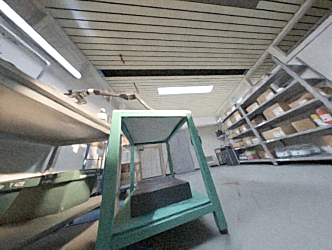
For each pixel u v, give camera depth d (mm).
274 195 773
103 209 408
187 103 3720
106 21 1485
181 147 3770
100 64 1929
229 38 1869
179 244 464
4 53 815
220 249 404
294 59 1795
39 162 919
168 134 1315
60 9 1248
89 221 872
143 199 560
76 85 1475
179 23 1552
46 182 606
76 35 1574
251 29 1790
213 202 530
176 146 3769
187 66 2275
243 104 2620
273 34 1935
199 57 2132
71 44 1548
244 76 2877
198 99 3609
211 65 2489
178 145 3796
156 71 2396
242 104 2611
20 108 529
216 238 462
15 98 468
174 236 521
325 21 1406
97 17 1355
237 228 500
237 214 615
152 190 604
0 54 792
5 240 355
